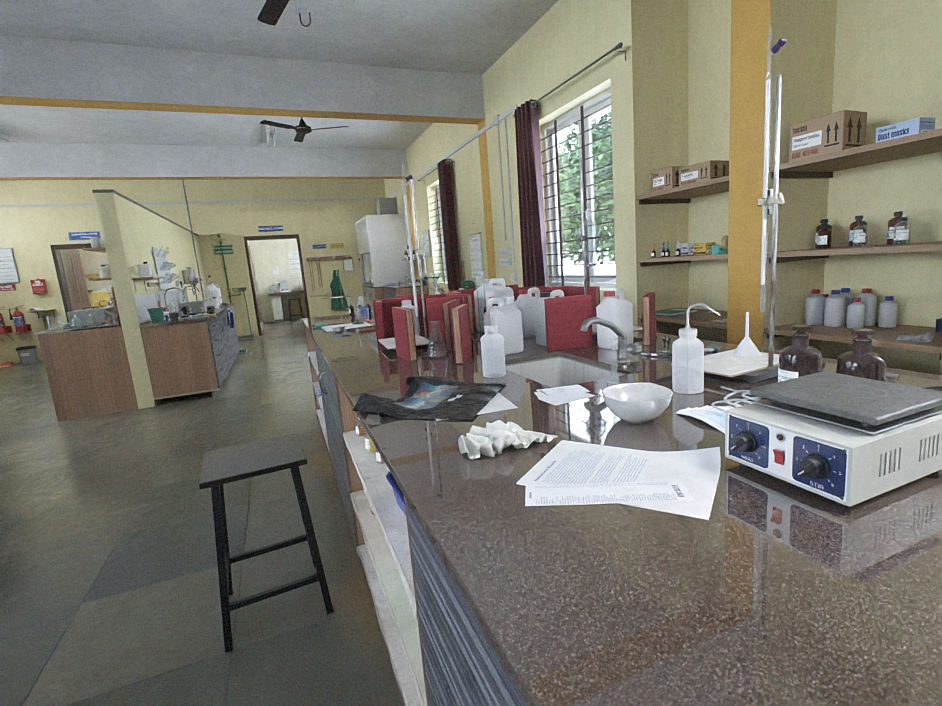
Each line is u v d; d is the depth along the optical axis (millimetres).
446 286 8303
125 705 1509
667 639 470
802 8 2718
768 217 2827
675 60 3770
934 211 2538
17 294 9113
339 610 1862
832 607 495
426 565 814
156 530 2570
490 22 4650
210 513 2714
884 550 578
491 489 805
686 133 3904
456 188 7254
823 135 2564
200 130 7313
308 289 11117
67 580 2184
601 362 1676
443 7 4315
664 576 561
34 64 4337
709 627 481
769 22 2640
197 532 2519
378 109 5529
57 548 2463
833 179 2966
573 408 1196
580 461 886
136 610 1947
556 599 536
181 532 2531
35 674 1658
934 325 2603
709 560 583
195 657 1681
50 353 4792
